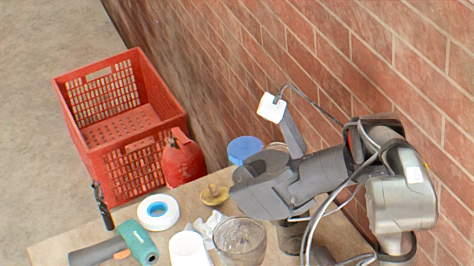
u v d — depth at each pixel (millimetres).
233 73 1842
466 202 1068
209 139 2323
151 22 2537
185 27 2122
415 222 843
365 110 1249
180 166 2124
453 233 1134
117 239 1334
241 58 1742
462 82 971
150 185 2511
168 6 2229
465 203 1071
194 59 2150
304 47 1384
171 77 2524
